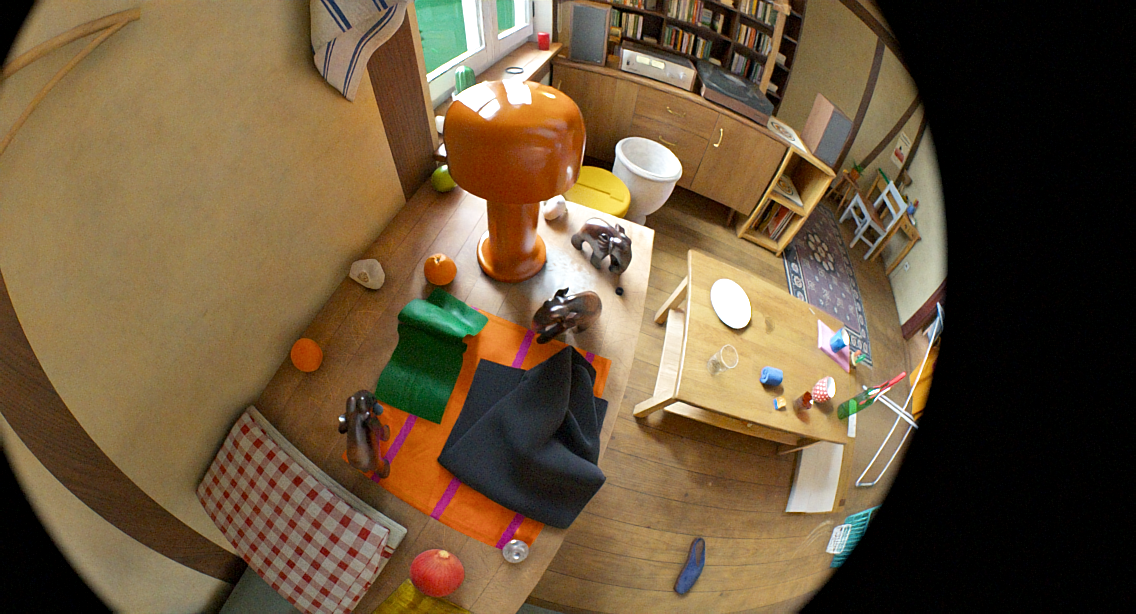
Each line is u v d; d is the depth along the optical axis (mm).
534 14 1228
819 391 439
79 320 146
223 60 240
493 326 501
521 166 313
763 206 1256
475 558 279
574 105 327
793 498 440
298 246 466
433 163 760
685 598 404
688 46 1650
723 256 1398
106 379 179
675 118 1243
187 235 281
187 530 266
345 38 384
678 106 1185
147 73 161
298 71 344
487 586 248
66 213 119
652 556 615
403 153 637
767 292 775
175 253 270
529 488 324
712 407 613
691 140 1269
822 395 418
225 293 357
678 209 1663
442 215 674
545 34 1181
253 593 302
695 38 1610
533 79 1252
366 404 359
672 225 1591
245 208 354
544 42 1215
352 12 296
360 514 302
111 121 144
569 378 396
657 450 905
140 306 231
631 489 834
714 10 1360
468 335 496
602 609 510
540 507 304
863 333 698
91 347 161
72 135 103
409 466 375
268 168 367
